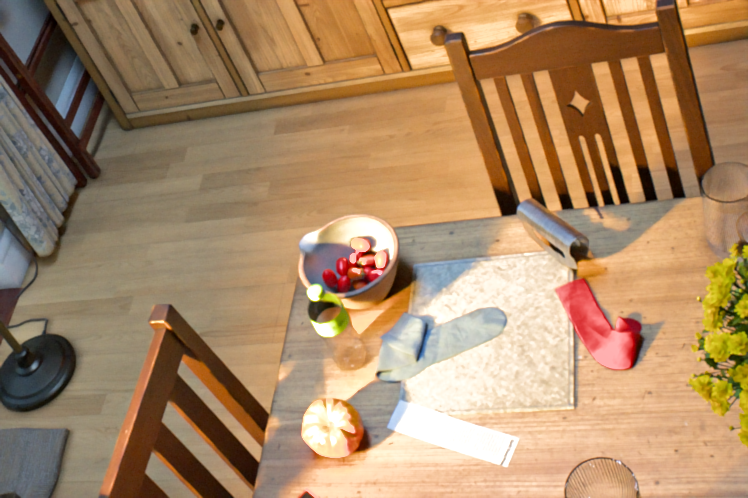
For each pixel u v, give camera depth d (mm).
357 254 2529
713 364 1824
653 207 2390
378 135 3951
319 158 3979
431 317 2398
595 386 2163
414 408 2265
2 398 3716
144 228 4057
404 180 3766
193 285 3787
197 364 2396
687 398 2082
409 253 2541
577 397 2161
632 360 2162
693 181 3353
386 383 2334
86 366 3715
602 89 3724
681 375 2116
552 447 2112
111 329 3785
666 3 2284
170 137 4345
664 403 2092
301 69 4098
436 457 2182
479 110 2497
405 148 3863
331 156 3964
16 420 3666
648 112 3590
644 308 2238
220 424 2412
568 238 2294
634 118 2425
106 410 3562
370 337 2425
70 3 4127
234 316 3633
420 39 3909
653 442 2049
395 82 4049
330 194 3843
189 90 4272
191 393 2363
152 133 4400
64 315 3907
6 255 4049
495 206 3555
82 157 4277
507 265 2419
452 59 2453
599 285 2310
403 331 2397
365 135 3974
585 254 2341
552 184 3533
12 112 4000
